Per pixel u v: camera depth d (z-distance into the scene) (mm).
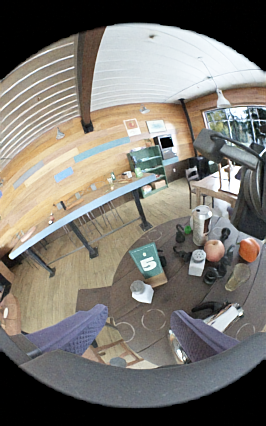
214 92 1295
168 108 2701
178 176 4079
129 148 2975
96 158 2745
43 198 2500
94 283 1469
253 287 156
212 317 132
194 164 3528
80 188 2907
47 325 758
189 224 505
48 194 2536
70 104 1256
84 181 2878
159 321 213
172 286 298
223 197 1184
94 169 2857
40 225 1478
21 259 2503
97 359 203
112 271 1601
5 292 1174
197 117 2635
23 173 1896
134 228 2377
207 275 253
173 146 3153
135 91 1605
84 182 2889
